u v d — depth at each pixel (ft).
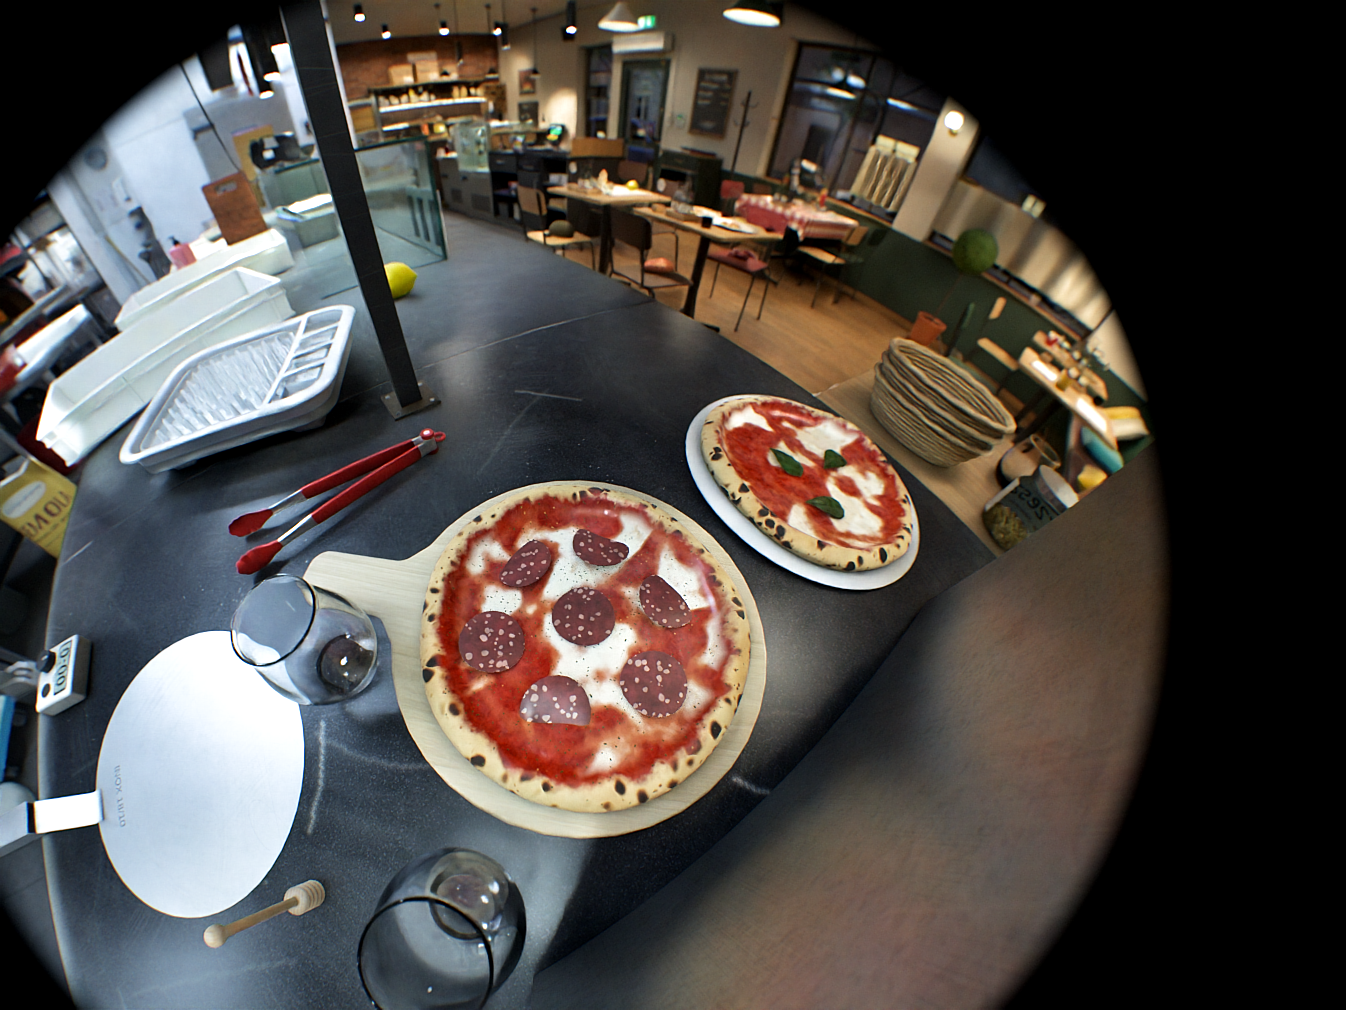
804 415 1.483
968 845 0.268
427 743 0.891
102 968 0.520
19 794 2.624
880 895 0.313
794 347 7.728
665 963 0.467
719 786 0.850
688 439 1.431
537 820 0.803
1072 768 0.212
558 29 10.548
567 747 0.862
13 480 3.038
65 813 0.676
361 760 0.893
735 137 9.616
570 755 0.850
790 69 6.658
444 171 14.042
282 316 2.216
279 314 2.172
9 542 4.021
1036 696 0.336
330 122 0.653
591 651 0.987
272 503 1.341
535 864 0.777
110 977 0.513
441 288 2.348
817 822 0.562
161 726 0.903
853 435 1.402
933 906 0.242
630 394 1.623
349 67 11.538
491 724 0.882
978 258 5.643
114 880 0.660
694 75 8.771
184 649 1.034
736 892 0.540
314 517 1.215
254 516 1.229
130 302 2.682
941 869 0.273
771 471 1.332
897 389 1.471
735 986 0.336
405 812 0.833
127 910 0.625
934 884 0.264
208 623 1.085
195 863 0.723
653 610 1.021
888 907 0.288
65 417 1.434
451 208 15.873
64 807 0.684
